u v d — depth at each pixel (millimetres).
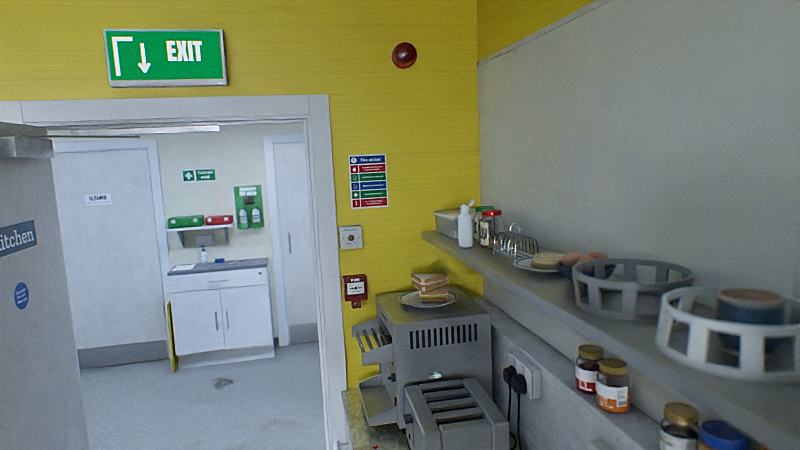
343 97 1908
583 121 1311
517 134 1695
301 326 5013
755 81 824
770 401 597
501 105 1805
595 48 1238
